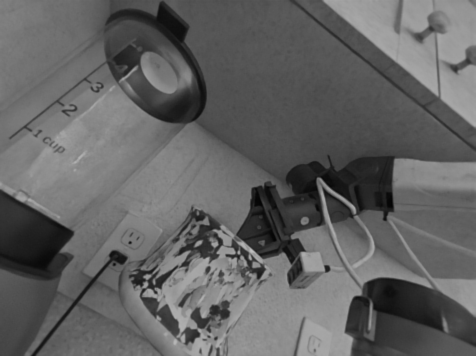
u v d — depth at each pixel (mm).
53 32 311
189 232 229
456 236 425
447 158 317
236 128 464
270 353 394
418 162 305
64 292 322
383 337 149
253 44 314
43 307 157
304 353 410
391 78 272
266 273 222
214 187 471
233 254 209
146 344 320
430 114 285
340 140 373
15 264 136
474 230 395
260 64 332
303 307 447
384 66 265
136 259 366
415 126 302
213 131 506
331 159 414
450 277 537
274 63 321
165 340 173
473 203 264
